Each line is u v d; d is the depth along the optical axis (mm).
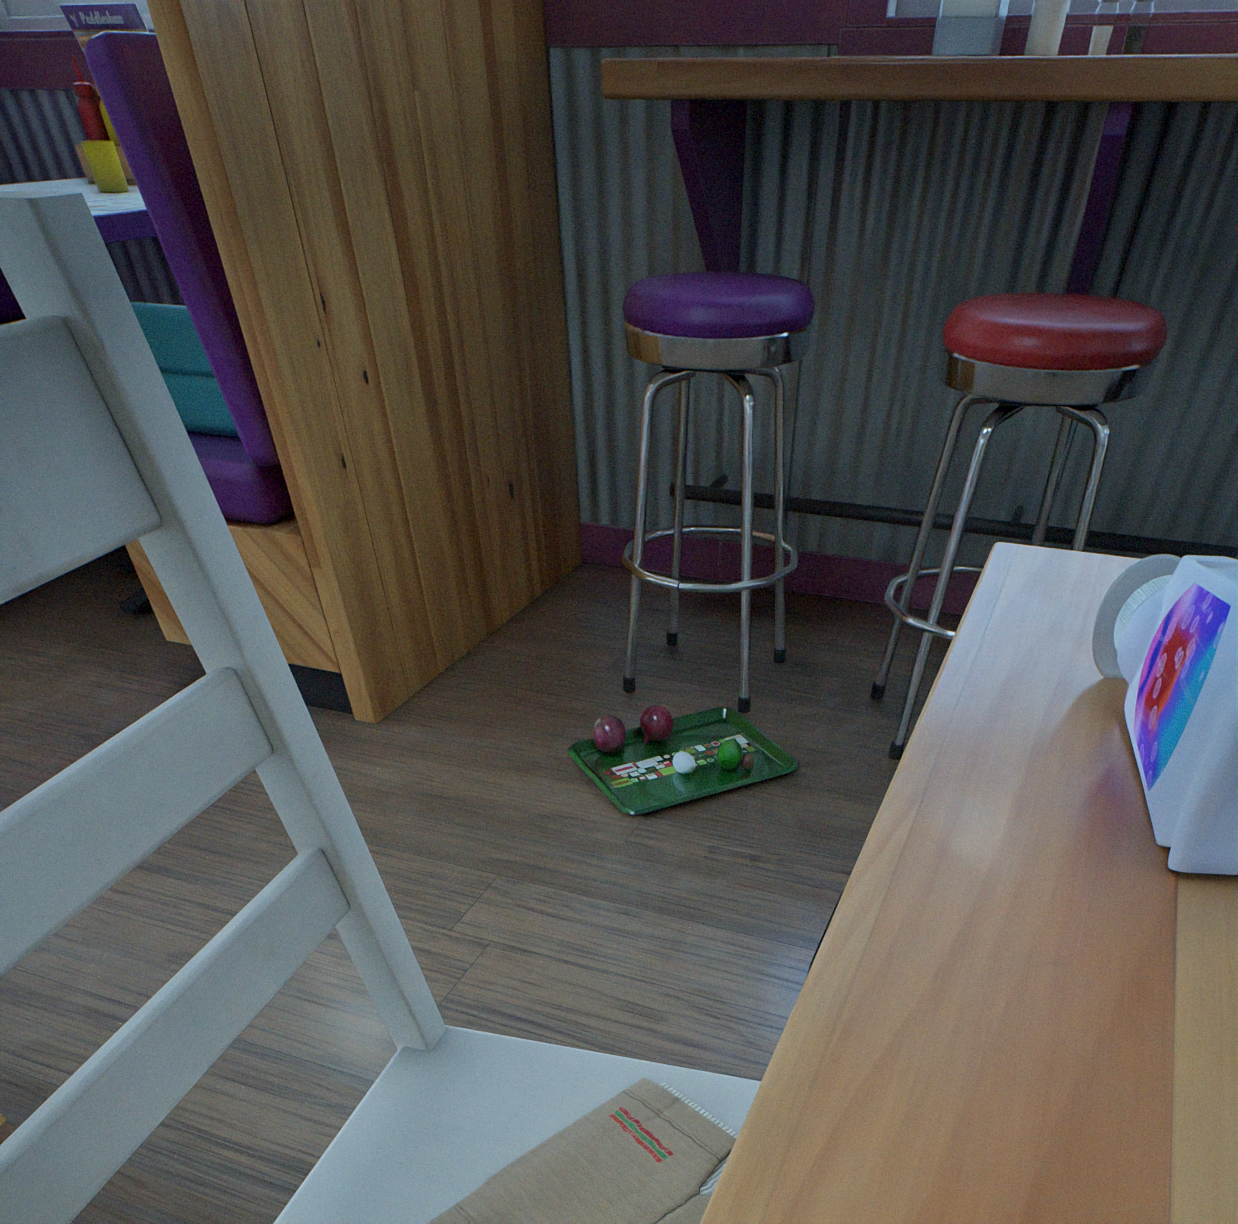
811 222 1875
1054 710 351
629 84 1527
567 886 1537
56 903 362
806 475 2223
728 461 2260
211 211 1318
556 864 1580
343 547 1690
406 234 1616
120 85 1251
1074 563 458
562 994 1355
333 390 1562
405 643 1940
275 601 1786
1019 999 240
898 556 2276
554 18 1789
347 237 1499
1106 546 1976
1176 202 1674
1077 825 296
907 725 1773
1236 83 1296
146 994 1355
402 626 1914
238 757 440
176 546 391
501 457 2071
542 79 1836
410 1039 629
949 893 272
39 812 350
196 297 1420
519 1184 546
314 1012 1329
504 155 1795
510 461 2108
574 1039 1291
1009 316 1324
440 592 2003
